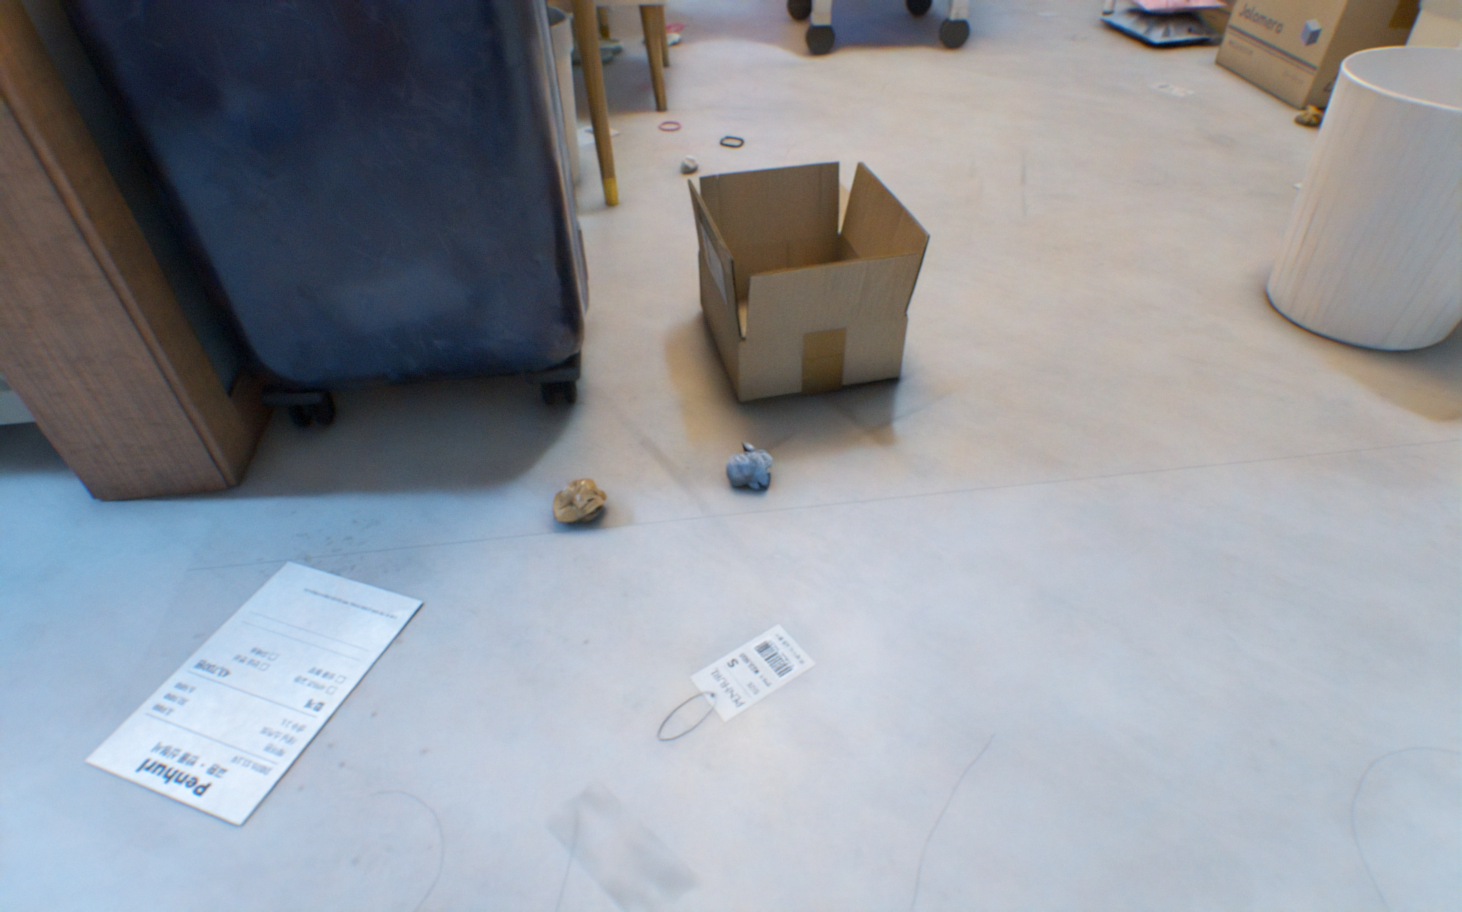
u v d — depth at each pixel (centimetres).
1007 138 153.8
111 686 65.8
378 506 81.1
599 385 95.9
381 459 86.5
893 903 52.4
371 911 52.6
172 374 74.5
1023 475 82.8
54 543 78.0
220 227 71.4
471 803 57.9
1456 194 84.7
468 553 76.1
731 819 56.7
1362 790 57.5
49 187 62.4
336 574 74.4
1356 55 95.2
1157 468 83.3
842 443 87.2
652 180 141.6
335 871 54.5
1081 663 65.8
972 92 174.5
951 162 145.4
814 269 80.7
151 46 62.0
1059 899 52.4
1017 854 54.6
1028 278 113.4
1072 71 184.4
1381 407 90.2
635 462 85.4
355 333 79.7
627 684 65.1
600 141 127.2
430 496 82.0
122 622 70.7
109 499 82.2
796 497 81.0
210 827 56.9
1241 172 139.8
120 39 61.4
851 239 102.2
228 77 64.0
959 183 138.4
